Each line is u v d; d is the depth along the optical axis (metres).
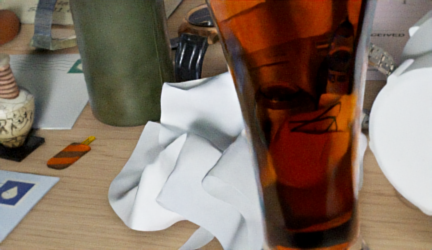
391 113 0.478
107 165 0.599
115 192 0.562
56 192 0.579
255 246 0.487
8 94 0.599
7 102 0.599
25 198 0.573
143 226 0.514
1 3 0.852
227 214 0.491
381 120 0.484
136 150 0.607
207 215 0.484
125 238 0.530
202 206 0.488
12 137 0.610
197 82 0.596
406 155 0.485
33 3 0.842
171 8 0.796
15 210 0.563
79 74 0.709
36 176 0.595
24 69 0.728
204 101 0.575
